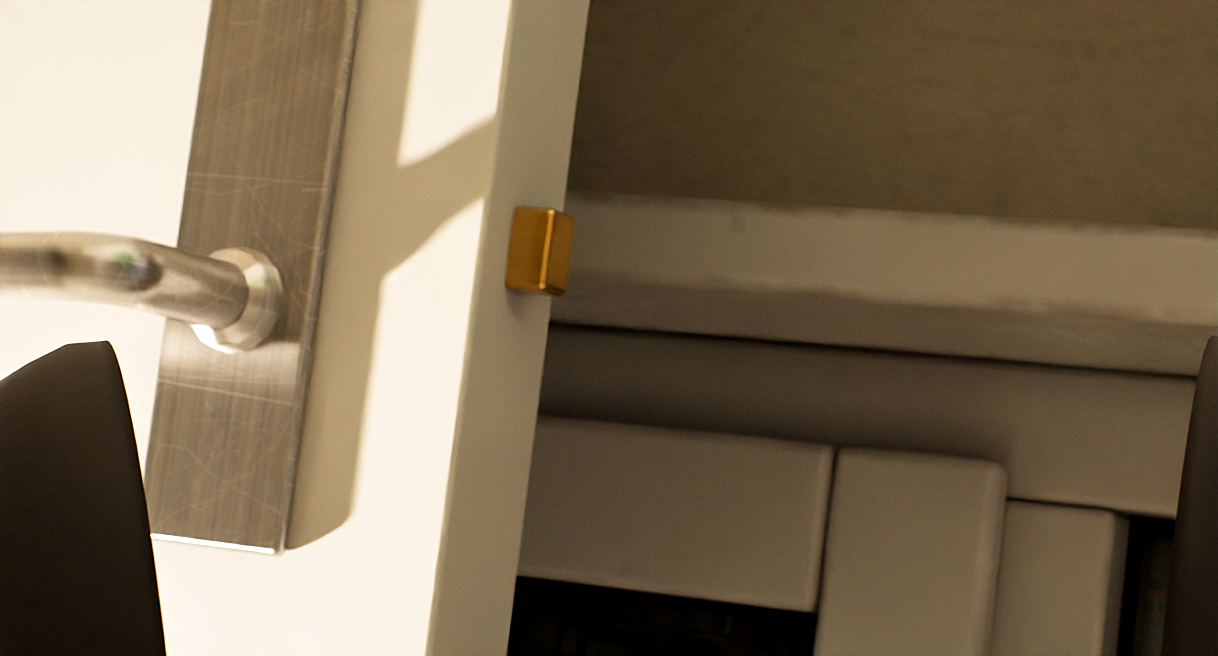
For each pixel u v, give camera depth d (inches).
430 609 22.71
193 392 23.85
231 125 24.08
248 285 23.38
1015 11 33.55
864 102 34.20
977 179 33.44
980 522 34.94
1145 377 35.22
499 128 23.14
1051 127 33.15
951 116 33.70
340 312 23.52
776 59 34.77
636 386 38.12
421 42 23.56
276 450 23.38
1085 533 35.22
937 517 35.18
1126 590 36.03
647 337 38.18
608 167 35.53
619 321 37.36
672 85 35.32
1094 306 29.85
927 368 36.42
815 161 34.35
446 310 23.06
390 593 22.90
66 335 24.79
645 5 35.65
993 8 33.67
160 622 3.76
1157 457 34.98
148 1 24.94
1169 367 34.26
